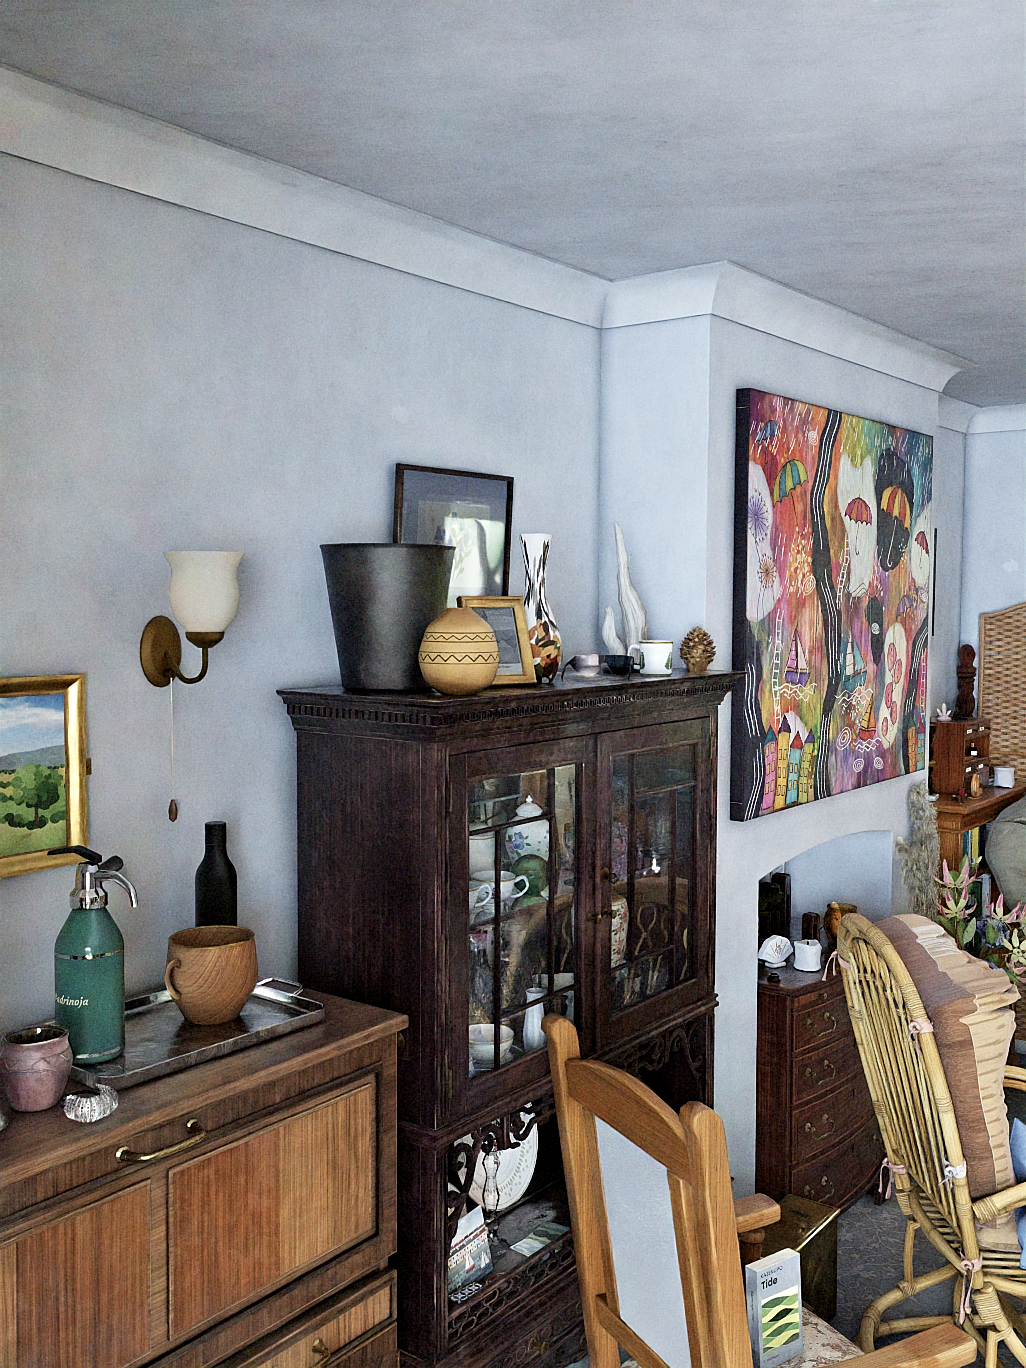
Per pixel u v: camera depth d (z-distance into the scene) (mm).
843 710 3669
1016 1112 4732
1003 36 1768
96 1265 1640
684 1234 2025
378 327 2616
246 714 2386
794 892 4314
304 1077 1915
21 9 1696
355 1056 1998
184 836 2286
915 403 4099
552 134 2131
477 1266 2588
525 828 2810
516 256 2846
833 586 3580
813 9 1682
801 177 2350
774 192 2437
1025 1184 2735
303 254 2450
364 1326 2041
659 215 2583
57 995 1848
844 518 3618
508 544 2943
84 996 1833
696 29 1739
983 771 4894
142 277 2171
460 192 2438
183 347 2241
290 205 2383
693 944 2997
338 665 2566
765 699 3285
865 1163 3831
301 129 2114
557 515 3128
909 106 2014
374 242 2571
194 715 2292
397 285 2655
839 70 1875
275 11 1691
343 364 2544
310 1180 1928
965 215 2590
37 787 2050
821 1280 3310
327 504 2525
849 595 3668
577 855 2623
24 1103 1681
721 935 3235
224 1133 1792
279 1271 1887
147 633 2197
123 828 2185
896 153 2226
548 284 3005
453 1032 2309
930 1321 3331
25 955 2052
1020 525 5252
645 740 2781
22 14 1710
